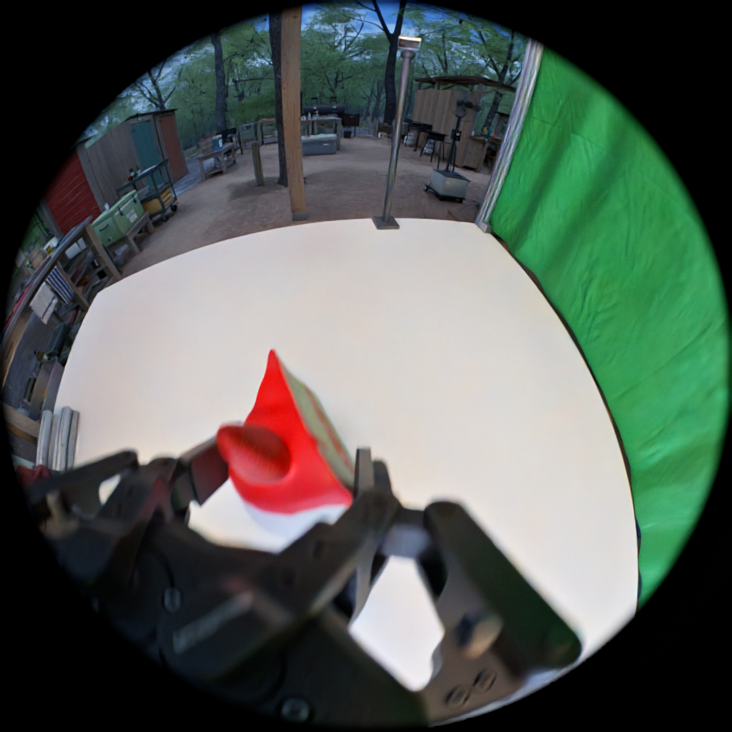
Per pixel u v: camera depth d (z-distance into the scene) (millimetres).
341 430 301
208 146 2624
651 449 219
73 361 298
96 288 1228
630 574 137
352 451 289
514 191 476
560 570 192
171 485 53
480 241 572
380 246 504
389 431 305
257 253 476
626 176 154
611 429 313
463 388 342
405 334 383
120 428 256
